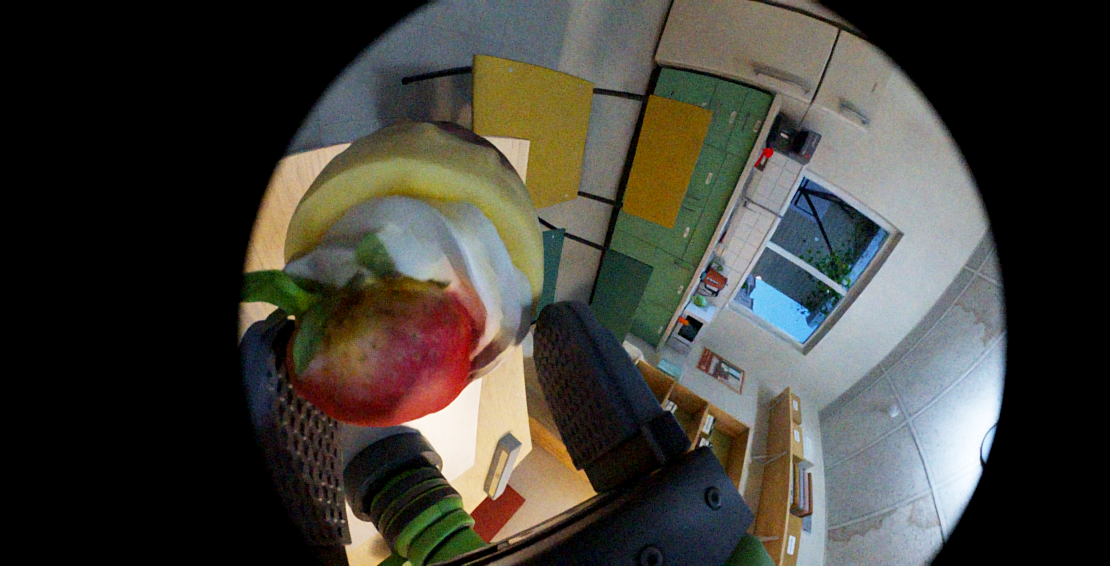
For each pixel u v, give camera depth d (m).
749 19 0.618
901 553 0.548
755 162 1.214
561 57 0.663
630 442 0.052
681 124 0.507
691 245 1.612
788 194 1.508
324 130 0.238
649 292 1.991
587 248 1.864
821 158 1.239
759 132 1.019
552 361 0.073
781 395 2.006
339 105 0.232
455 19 0.291
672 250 1.705
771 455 1.518
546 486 1.164
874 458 1.189
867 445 1.325
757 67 0.787
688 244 1.621
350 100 0.248
